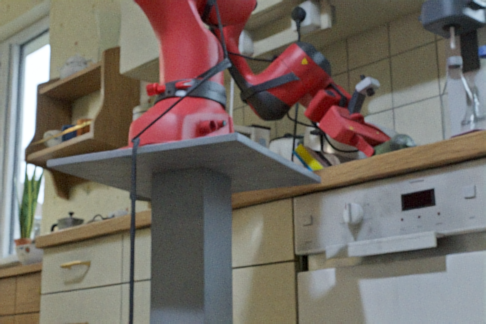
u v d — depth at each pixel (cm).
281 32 222.6
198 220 128.8
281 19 223.4
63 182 341.1
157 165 129.2
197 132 128.8
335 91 168.6
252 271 170.1
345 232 152.7
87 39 351.2
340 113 162.8
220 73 139.1
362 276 148.7
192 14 137.4
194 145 118.0
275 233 166.8
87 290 214.8
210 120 129.2
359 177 150.3
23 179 366.0
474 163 134.9
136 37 262.3
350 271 151.0
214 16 145.3
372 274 147.1
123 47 267.1
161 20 138.3
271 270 166.0
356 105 167.6
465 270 133.5
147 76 268.4
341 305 151.3
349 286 150.6
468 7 167.0
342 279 152.1
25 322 268.4
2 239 400.4
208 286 127.1
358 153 188.5
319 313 154.9
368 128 167.4
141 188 146.4
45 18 403.2
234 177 138.9
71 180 340.2
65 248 226.2
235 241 175.4
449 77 177.0
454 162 138.5
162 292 128.9
